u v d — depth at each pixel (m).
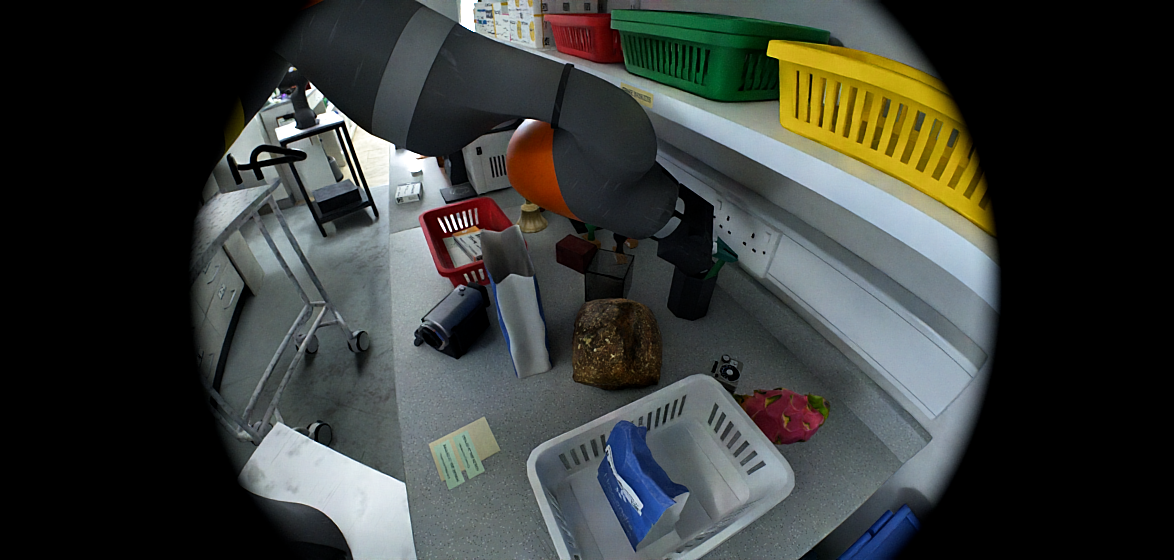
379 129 0.306
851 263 0.445
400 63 0.268
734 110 0.367
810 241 0.483
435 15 0.286
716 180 0.629
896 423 0.439
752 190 0.605
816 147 0.286
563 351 0.598
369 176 3.397
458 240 0.799
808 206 0.513
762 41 0.332
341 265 2.278
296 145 2.755
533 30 0.776
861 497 0.409
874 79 0.214
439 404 0.519
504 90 0.297
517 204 0.991
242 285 1.917
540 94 0.303
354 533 0.414
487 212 0.873
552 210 0.417
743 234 0.583
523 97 0.301
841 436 0.477
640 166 0.354
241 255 1.942
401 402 0.519
